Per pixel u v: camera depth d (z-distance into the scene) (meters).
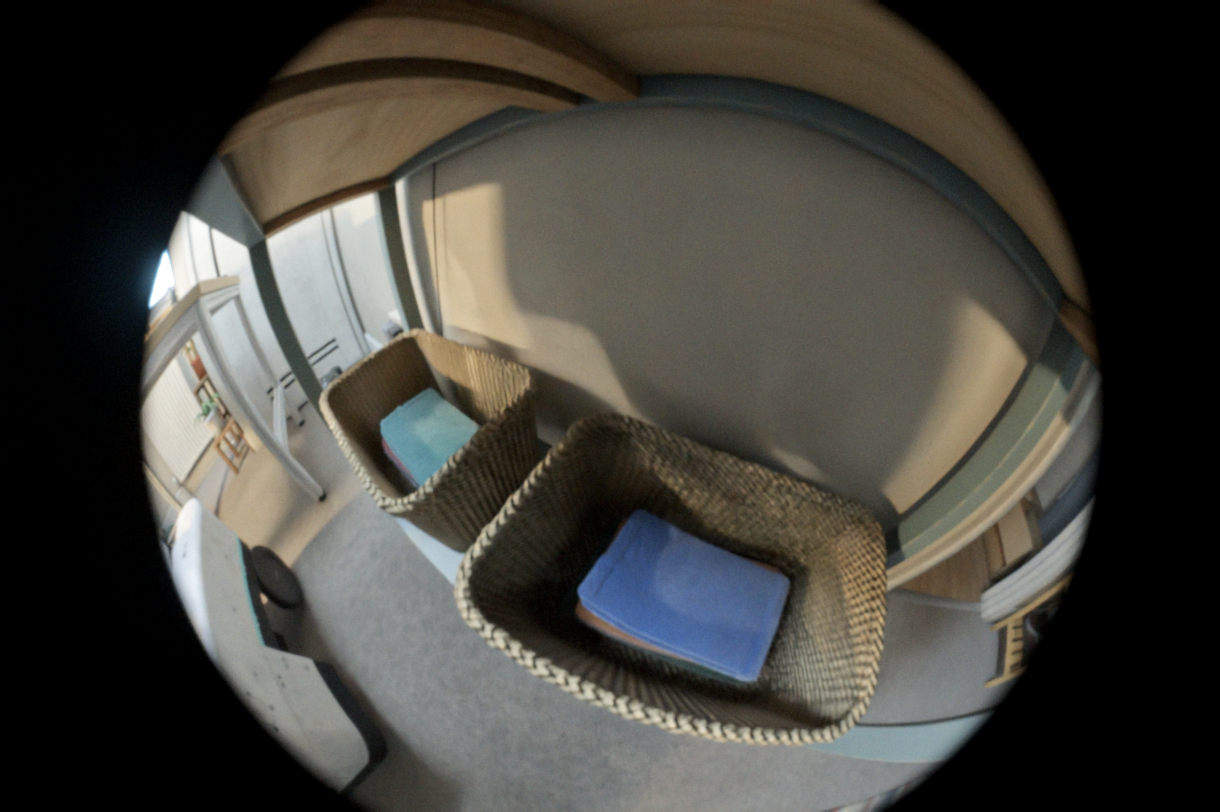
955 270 0.087
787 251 0.173
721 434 0.320
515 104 0.103
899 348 0.157
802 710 0.107
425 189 0.286
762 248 0.182
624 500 0.369
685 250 0.215
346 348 0.867
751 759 0.163
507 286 0.340
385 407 0.408
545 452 0.453
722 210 0.178
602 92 0.097
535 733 0.223
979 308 0.082
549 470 0.233
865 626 0.128
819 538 0.250
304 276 0.527
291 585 0.222
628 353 0.316
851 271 0.152
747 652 0.180
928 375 0.148
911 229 0.099
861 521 0.204
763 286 0.201
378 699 0.165
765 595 0.224
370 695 0.163
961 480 0.129
